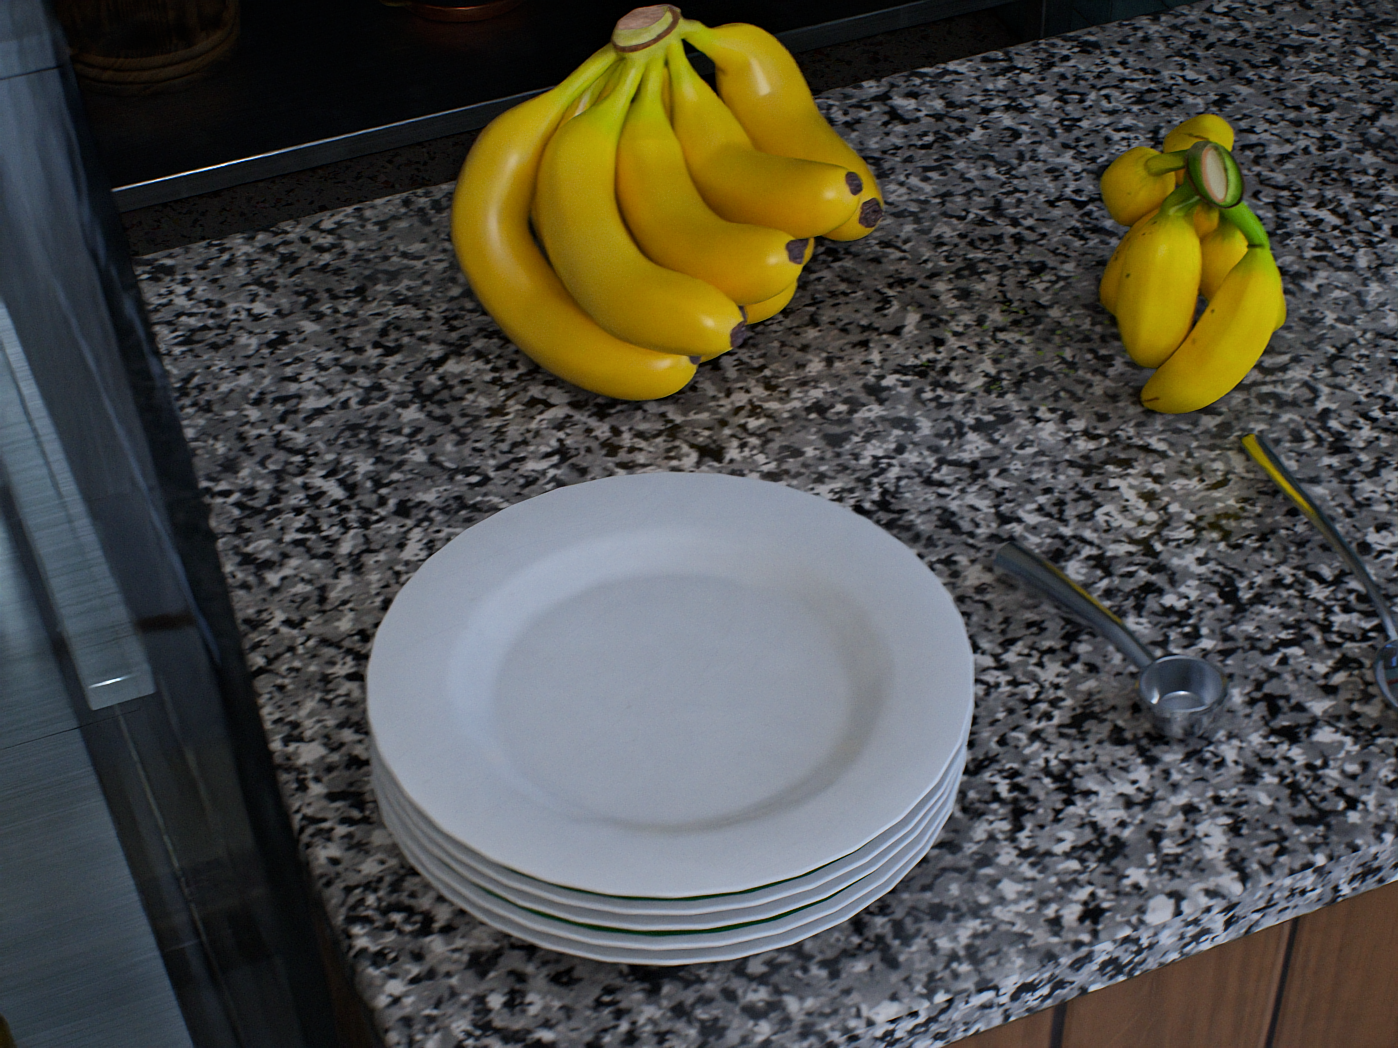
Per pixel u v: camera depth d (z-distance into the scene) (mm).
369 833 958
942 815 923
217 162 2653
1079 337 1178
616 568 1000
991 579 1058
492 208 1153
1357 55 1357
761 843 882
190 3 2808
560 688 954
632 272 1097
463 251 1159
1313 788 970
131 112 2725
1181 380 1111
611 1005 897
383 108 2726
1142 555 1068
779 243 1088
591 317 1112
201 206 2950
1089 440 1123
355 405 1146
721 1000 899
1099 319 1188
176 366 1168
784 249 1088
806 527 1002
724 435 1128
